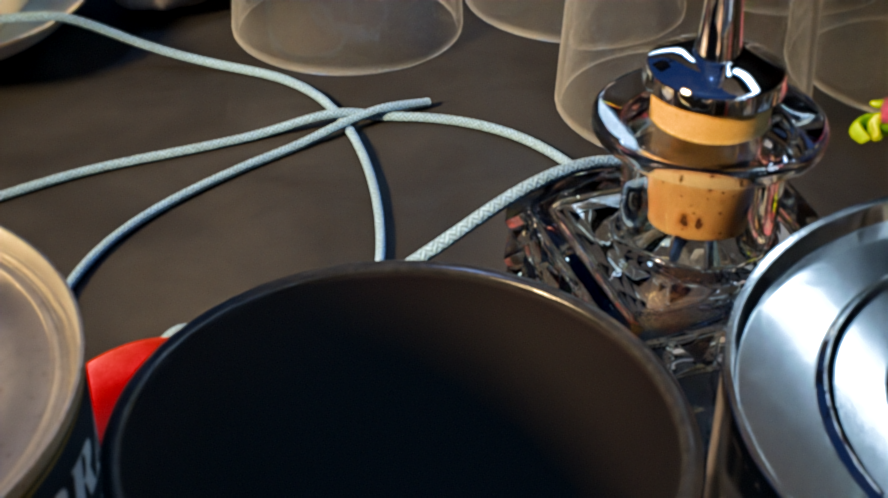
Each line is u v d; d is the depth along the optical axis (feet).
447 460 0.848
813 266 0.699
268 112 1.532
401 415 0.834
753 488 0.579
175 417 0.738
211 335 0.747
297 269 1.297
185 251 1.319
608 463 0.774
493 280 0.779
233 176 1.421
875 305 0.673
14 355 0.615
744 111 0.812
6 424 0.578
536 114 1.532
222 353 0.758
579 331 0.762
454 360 0.812
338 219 1.364
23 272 0.664
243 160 1.451
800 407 0.614
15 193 1.386
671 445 0.695
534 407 0.805
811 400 0.617
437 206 1.384
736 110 0.811
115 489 0.638
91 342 1.208
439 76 1.601
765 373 0.632
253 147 1.472
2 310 0.640
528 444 0.819
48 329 0.630
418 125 1.511
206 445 0.771
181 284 1.277
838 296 0.679
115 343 1.208
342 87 1.578
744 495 0.590
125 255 1.313
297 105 1.545
